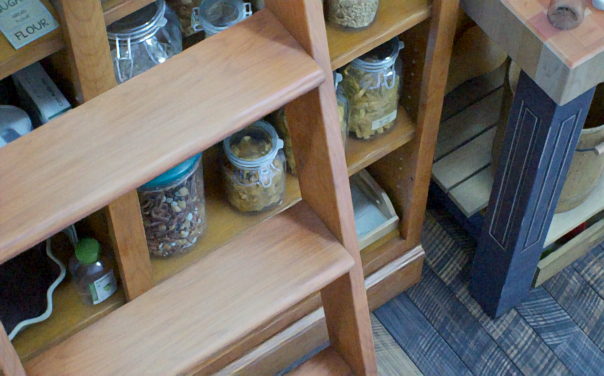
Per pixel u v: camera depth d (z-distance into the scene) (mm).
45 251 2053
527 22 1910
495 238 2448
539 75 1949
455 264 2728
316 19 1198
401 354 2612
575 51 1879
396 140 2256
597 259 2739
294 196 2190
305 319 2510
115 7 1528
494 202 2371
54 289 2069
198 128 1177
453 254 2742
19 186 1140
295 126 1359
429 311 2666
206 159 2229
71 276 2083
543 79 1945
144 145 1166
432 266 2725
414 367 2596
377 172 2555
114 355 1345
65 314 2045
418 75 2183
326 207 1404
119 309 1374
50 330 2029
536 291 2695
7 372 1218
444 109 2703
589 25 1906
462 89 2733
